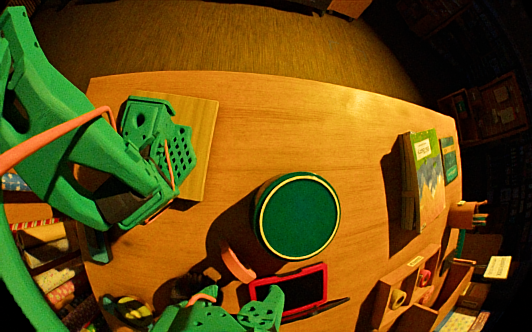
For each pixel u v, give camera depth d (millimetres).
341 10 1328
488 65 1632
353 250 263
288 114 283
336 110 306
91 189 191
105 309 129
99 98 219
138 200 92
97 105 216
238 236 232
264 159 261
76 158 54
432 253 263
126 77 236
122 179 79
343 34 1424
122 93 231
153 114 154
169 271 197
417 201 267
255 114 271
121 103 228
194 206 227
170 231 212
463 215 290
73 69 824
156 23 1049
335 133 296
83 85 839
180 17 1100
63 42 806
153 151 160
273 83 289
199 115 235
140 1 1057
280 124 277
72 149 51
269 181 231
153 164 128
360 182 290
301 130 283
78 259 231
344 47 1380
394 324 244
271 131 272
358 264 260
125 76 236
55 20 771
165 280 192
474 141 1126
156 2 1086
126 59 951
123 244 189
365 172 296
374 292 254
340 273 250
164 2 1101
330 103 306
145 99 155
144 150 155
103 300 135
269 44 1201
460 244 513
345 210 274
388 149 320
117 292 161
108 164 69
